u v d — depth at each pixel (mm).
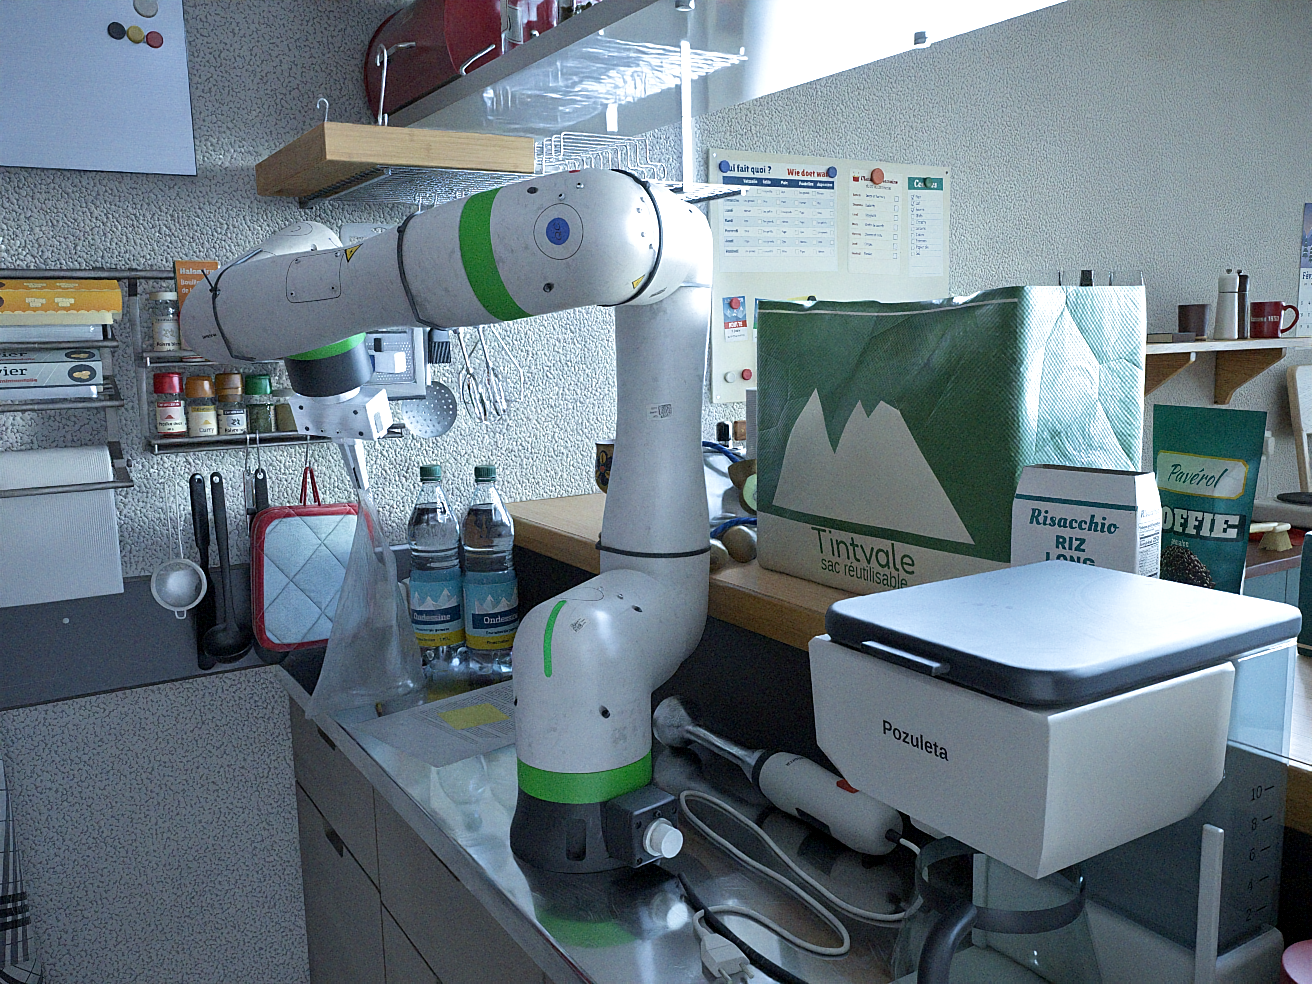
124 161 1574
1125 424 1105
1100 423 1086
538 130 1683
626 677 1045
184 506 1678
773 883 1018
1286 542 2663
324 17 1702
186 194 1629
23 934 1445
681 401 1177
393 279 1049
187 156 1616
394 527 1857
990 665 587
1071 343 1053
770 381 1316
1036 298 1011
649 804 1032
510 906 999
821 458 1231
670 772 1278
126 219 1591
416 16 1530
